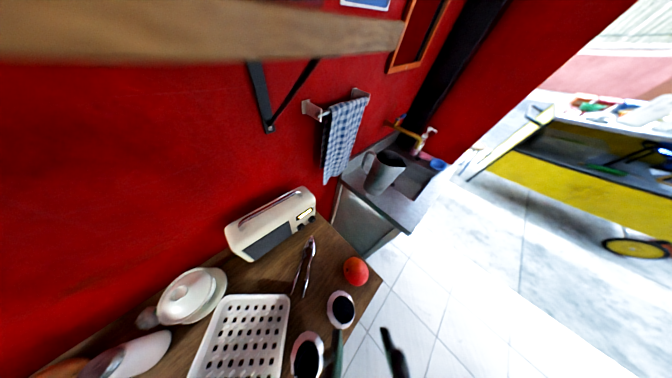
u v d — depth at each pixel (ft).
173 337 1.140
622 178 4.543
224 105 0.801
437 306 3.661
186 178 0.893
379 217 2.299
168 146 0.752
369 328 3.297
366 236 2.893
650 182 4.493
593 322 3.833
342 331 1.214
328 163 1.523
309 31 0.295
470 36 2.019
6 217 0.605
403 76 1.956
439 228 5.078
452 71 2.262
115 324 1.175
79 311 0.983
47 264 0.753
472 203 5.956
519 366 3.202
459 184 6.641
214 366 1.055
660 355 3.627
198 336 1.148
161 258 1.119
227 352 1.095
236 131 0.919
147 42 0.187
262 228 1.211
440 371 3.020
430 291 3.846
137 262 1.019
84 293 0.934
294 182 1.688
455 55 2.174
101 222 0.772
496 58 2.184
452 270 4.230
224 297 1.235
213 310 1.240
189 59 0.215
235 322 1.192
